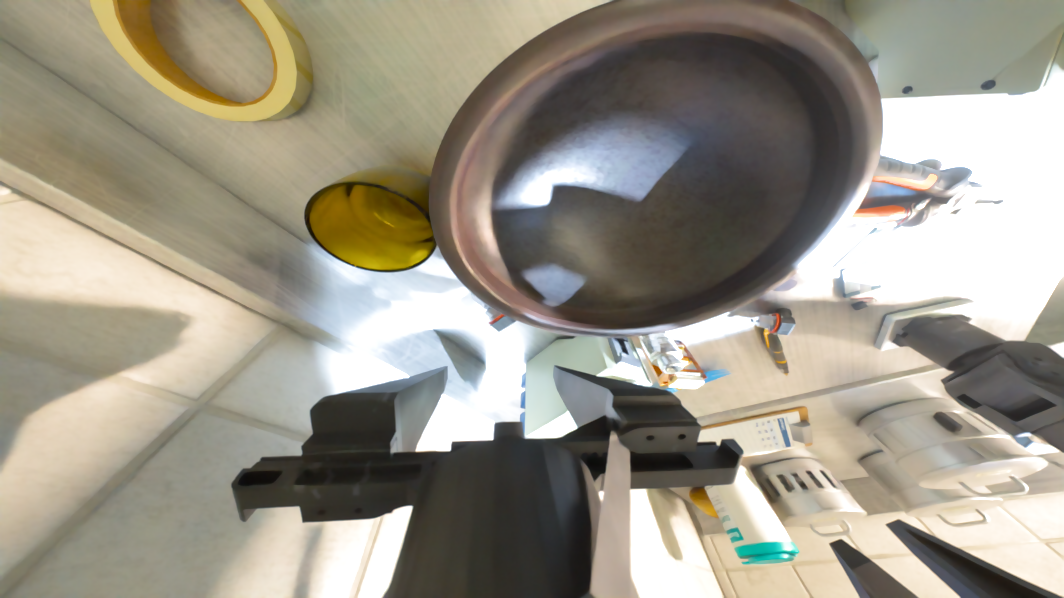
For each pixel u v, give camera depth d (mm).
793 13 130
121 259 197
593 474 113
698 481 119
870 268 333
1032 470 465
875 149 168
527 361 434
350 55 202
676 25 133
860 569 197
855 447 687
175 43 196
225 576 161
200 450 178
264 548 178
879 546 745
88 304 174
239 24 191
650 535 628
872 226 302
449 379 355
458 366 383
